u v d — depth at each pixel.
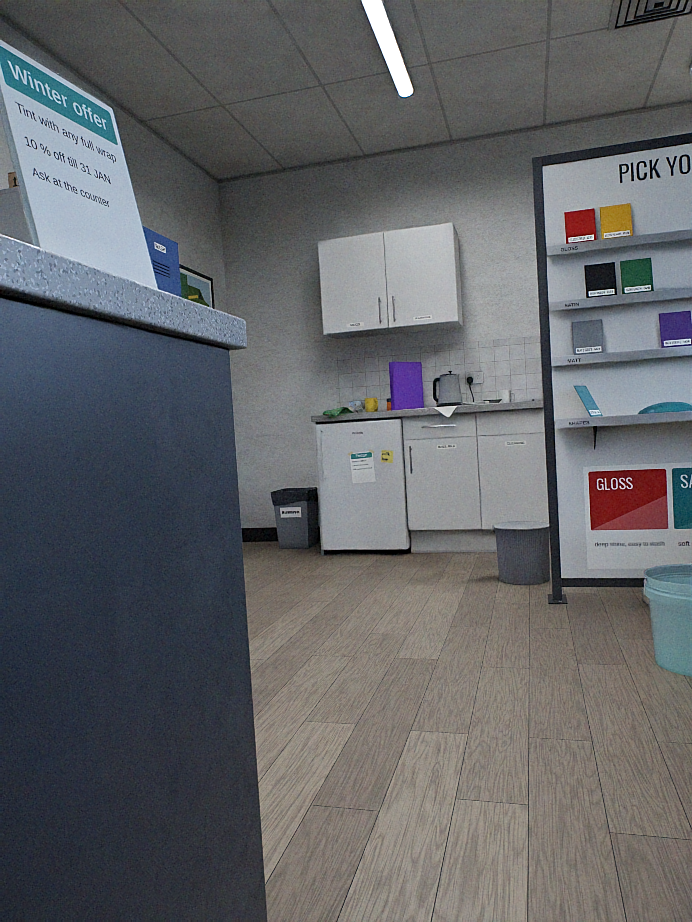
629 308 2.791
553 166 2.835
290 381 4.936
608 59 3.619
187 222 4.500
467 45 3.404
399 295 4.372
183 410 0.610
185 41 3.226
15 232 2.589
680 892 1.112
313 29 3.192
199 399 0.641
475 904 1.112
